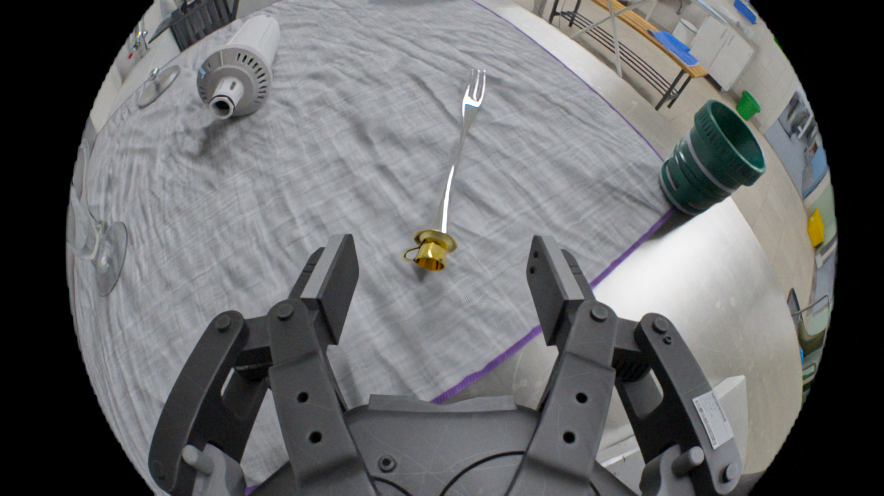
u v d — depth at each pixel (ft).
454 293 0.485
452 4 0.888
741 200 4.661
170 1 1.566
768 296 0.530
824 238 4.076
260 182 0.540
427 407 0.189
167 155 0.557
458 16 0.847
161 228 0.483
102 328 0.364
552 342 0.310
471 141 0.611
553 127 0.652
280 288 0.463
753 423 0.394
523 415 0.182
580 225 0.552
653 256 0.544
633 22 4.436
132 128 0.606
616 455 0.351
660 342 0.221
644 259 0.539
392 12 0.840
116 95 0.846
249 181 0.541
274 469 0.346
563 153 0.622
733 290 0.528
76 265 0.390
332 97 0.646
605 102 0.716
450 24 0.818
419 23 0.811
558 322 0.290
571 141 0.640
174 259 0.460
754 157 0.428
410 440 0.166
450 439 0.168
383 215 0.530
